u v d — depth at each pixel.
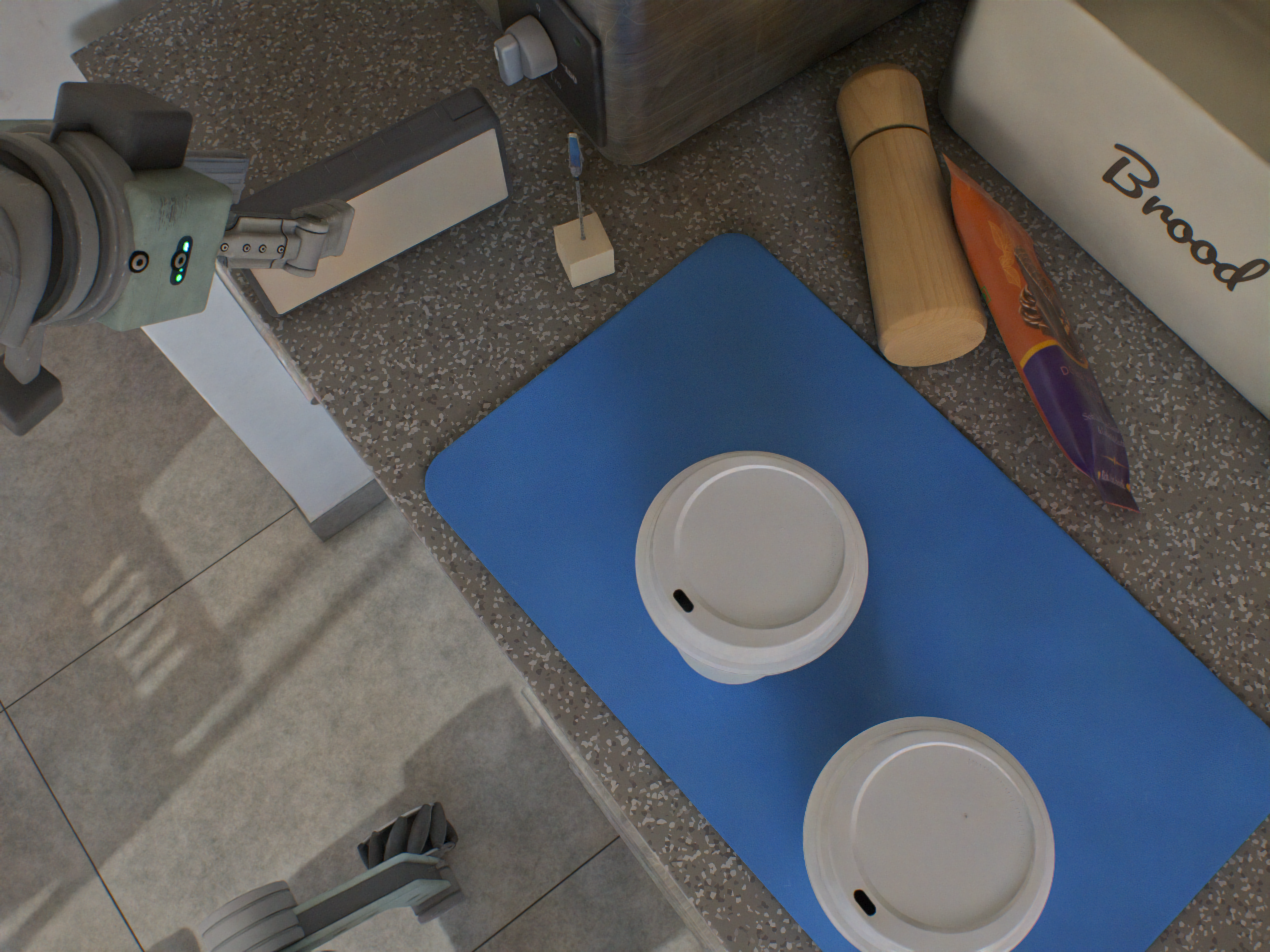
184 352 1.044
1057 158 0.606
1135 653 0.562
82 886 1.397
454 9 0.703
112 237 0.384
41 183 0.362
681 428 0.605
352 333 0.629
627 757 0.551
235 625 1.505
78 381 1.627
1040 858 0.408
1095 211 0.608
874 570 0.577
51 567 1.535
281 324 0.631
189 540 1.545
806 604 0.442
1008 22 0.572
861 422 0.604
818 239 0.645
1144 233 0.589
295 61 0.691
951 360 0.619
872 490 0.592
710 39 0.582
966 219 0.581
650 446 0.601
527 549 0.584
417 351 0.625
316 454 1.357
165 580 1.527
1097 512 0.589
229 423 1.183
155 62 0.693
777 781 0.544
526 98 0.679
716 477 0.459
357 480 1.480
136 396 1.618
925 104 0.675
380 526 1.548
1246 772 0.542
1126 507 0.563
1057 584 0.574
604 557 0.582
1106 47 0.530
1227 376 0.605
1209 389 0.611
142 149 0.397
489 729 1.456
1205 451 0.599
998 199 0.652
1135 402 0.609
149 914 1.385
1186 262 0.577
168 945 1.373
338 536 1.544
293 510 1.558
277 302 0.617
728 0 0.564
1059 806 0.538
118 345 1.645
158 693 1.476
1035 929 0.520
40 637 1.503
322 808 1.426
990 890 0.406
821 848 0.419
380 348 0.626
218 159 0.509
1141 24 0.688
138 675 1.484
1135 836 0.533
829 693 0.557
